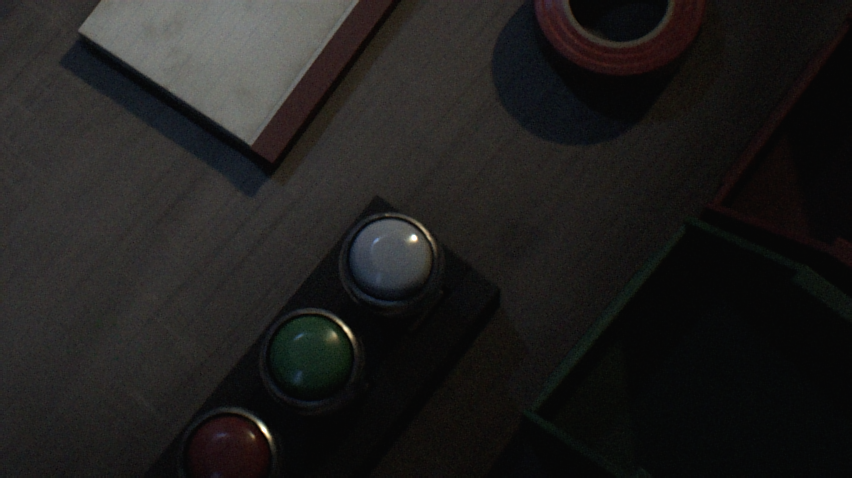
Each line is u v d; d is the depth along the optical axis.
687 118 0.579
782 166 0.563
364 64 0.608
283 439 0.537
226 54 0.609
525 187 0.580
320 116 0.603
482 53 0.602
